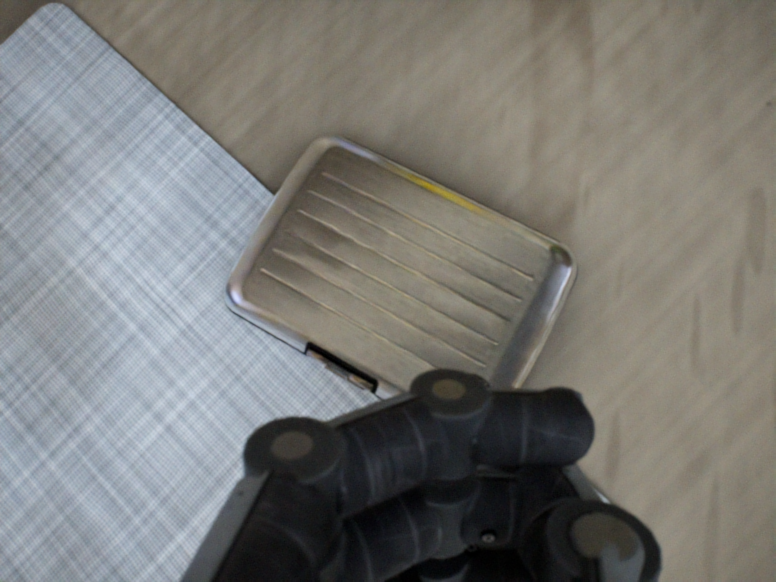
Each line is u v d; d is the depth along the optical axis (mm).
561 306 222
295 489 108
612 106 252
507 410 130
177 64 283
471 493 140
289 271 231
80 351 258
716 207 238
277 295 230
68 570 239
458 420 126
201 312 254
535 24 264
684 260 235
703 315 230
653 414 225
